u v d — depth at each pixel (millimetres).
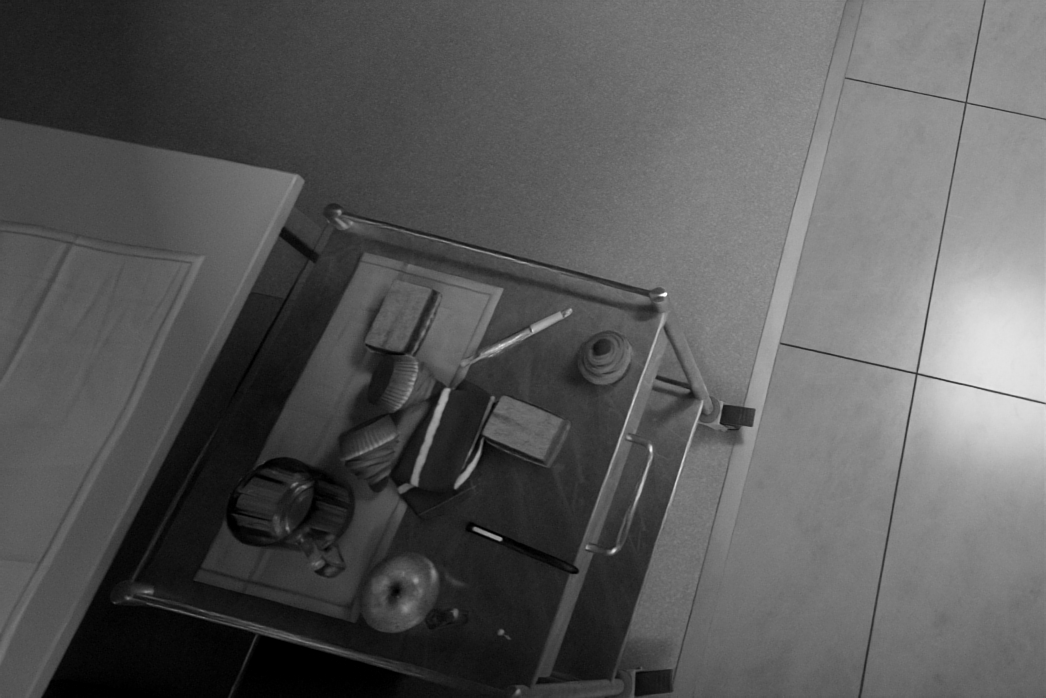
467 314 1541
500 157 2548
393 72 2634
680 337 1691
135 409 1479
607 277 2433
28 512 1424
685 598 2167
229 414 2083
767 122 2610
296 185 1627
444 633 1376
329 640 1371
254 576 1396
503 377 1507
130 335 1518
